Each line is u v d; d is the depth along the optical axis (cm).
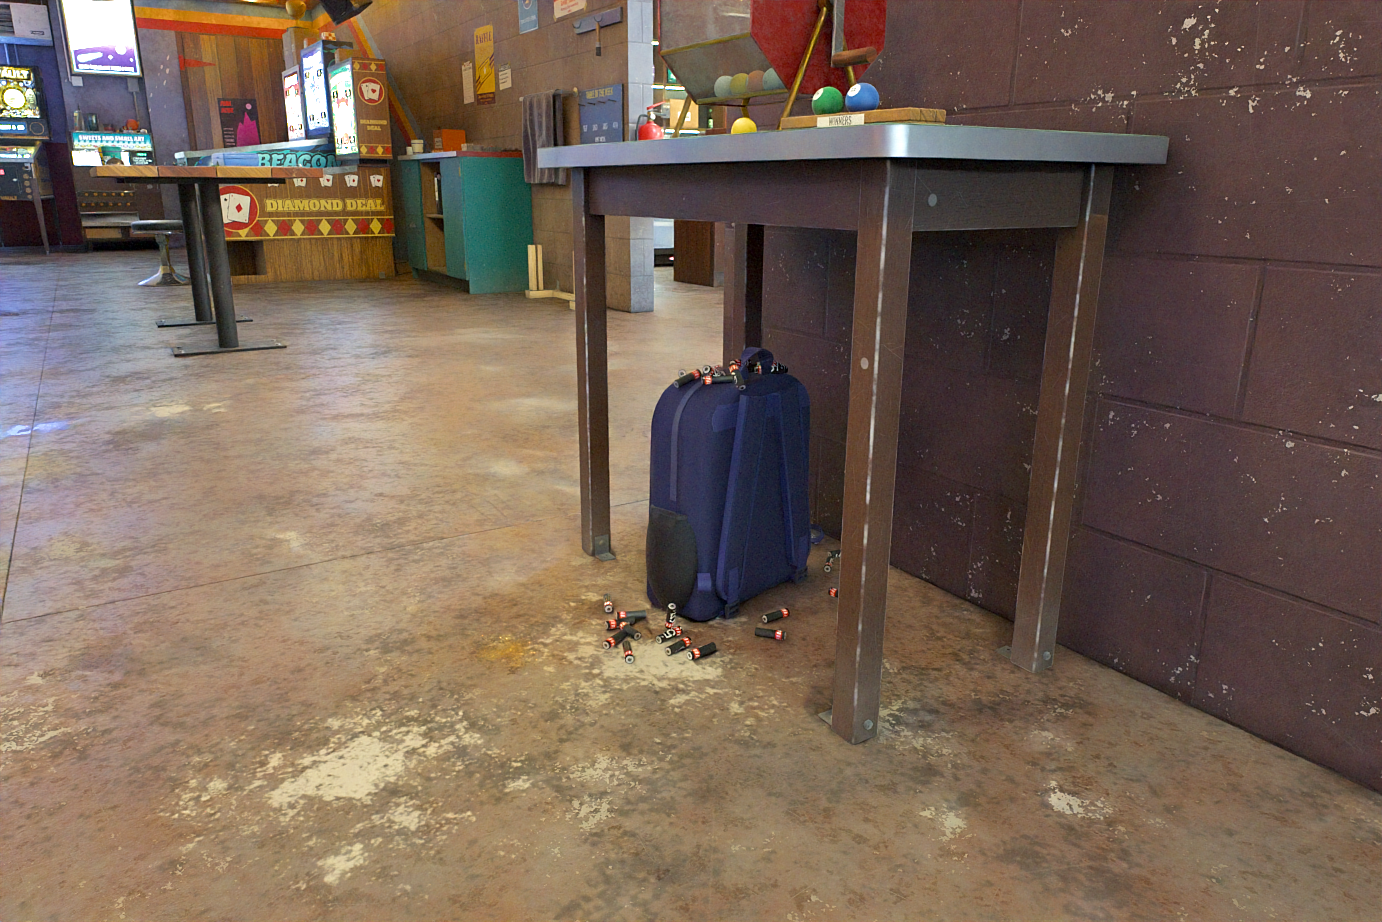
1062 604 147.4
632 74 499.1
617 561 181.1
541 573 175.4
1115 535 137.7
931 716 128.6
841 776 115.5
